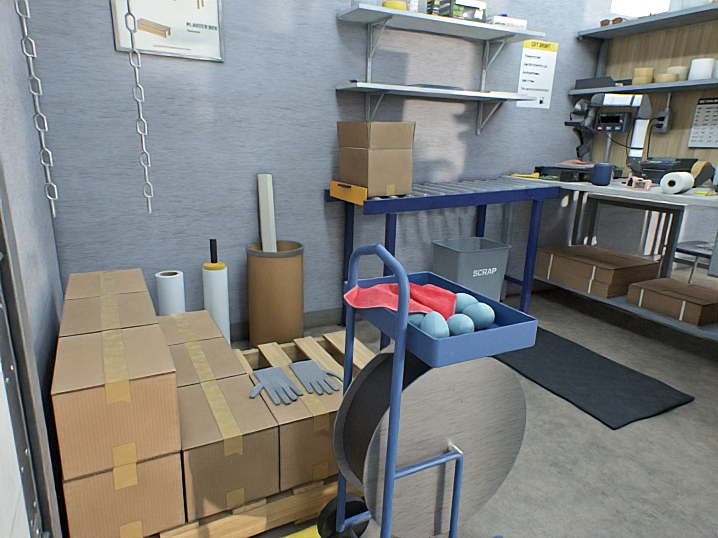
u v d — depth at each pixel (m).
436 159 3.020
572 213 3.712
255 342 2.515
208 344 1.841
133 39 0.837
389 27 2.661
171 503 1.260
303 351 2.327
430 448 1.138
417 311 1.040
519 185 2.900
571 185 2.799
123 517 1.210
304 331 2.855
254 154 2.499
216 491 1.313
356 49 2.607
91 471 1.146
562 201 3.629
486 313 1.070
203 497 1.299
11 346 0.735
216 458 1.287
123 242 2.323
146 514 1.235
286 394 1.509
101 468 1.155
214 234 2.509
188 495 1.277
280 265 2.376
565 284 3.266
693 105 2.948
